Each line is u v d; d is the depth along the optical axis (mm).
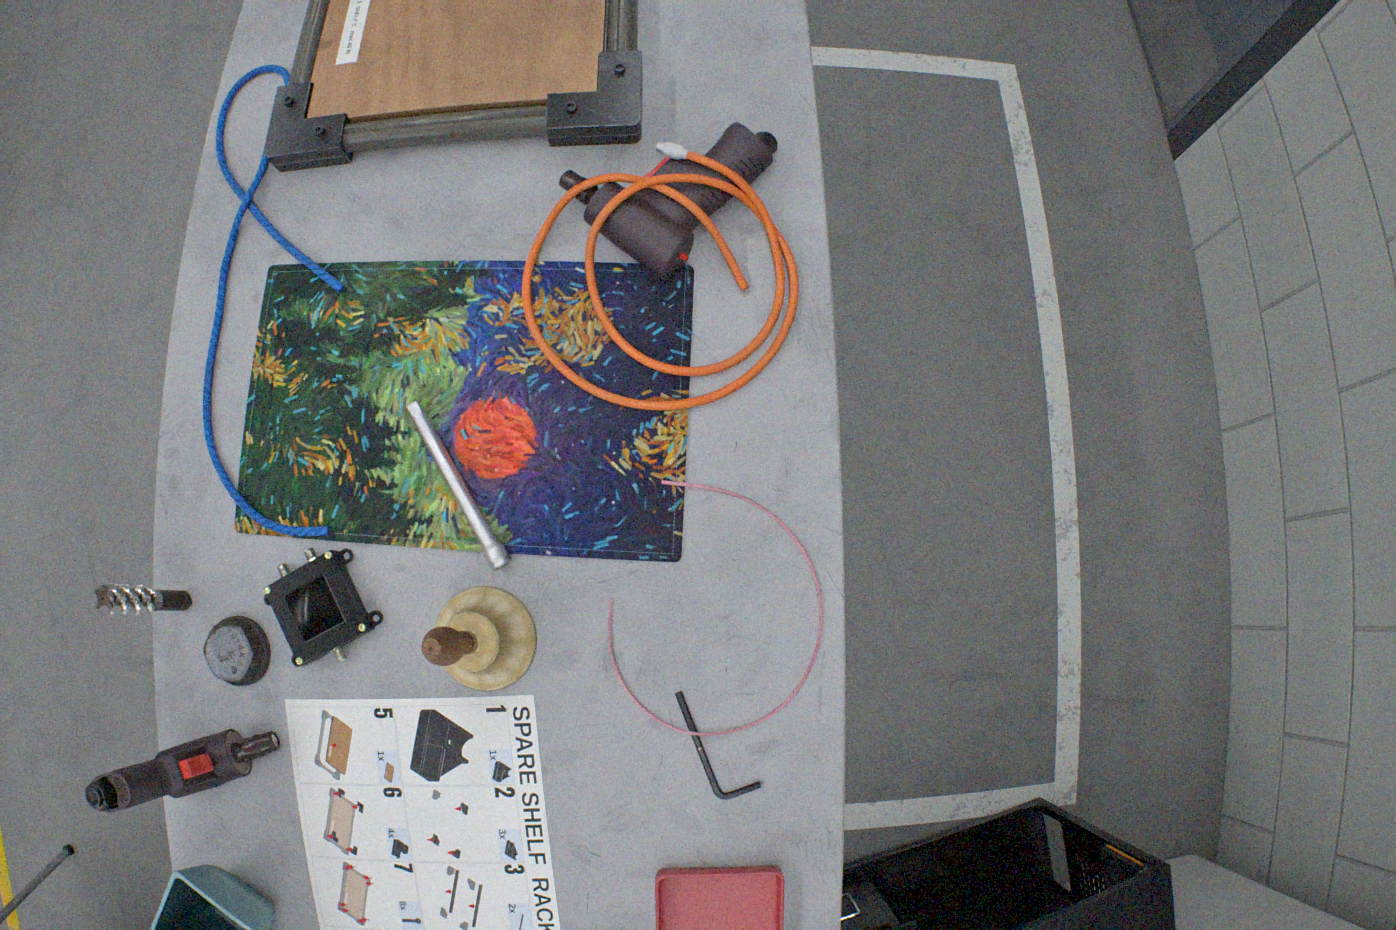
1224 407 1534
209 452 679
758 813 645
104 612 1497
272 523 666
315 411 688
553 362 686
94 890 1404
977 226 1612
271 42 747
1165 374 1571
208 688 656
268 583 669
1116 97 1666
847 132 1640
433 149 725
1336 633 1140
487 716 655
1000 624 1502
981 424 1555
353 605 649
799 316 702
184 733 649
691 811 645
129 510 1528
